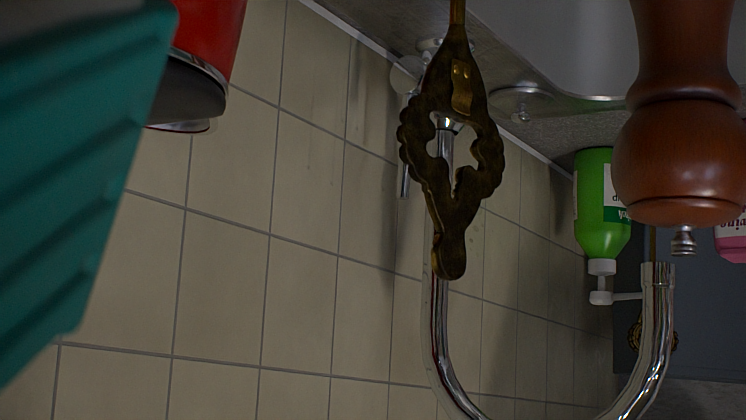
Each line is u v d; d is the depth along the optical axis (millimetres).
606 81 1085
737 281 1353
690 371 1306
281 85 832
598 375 1476
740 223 1101
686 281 1325
